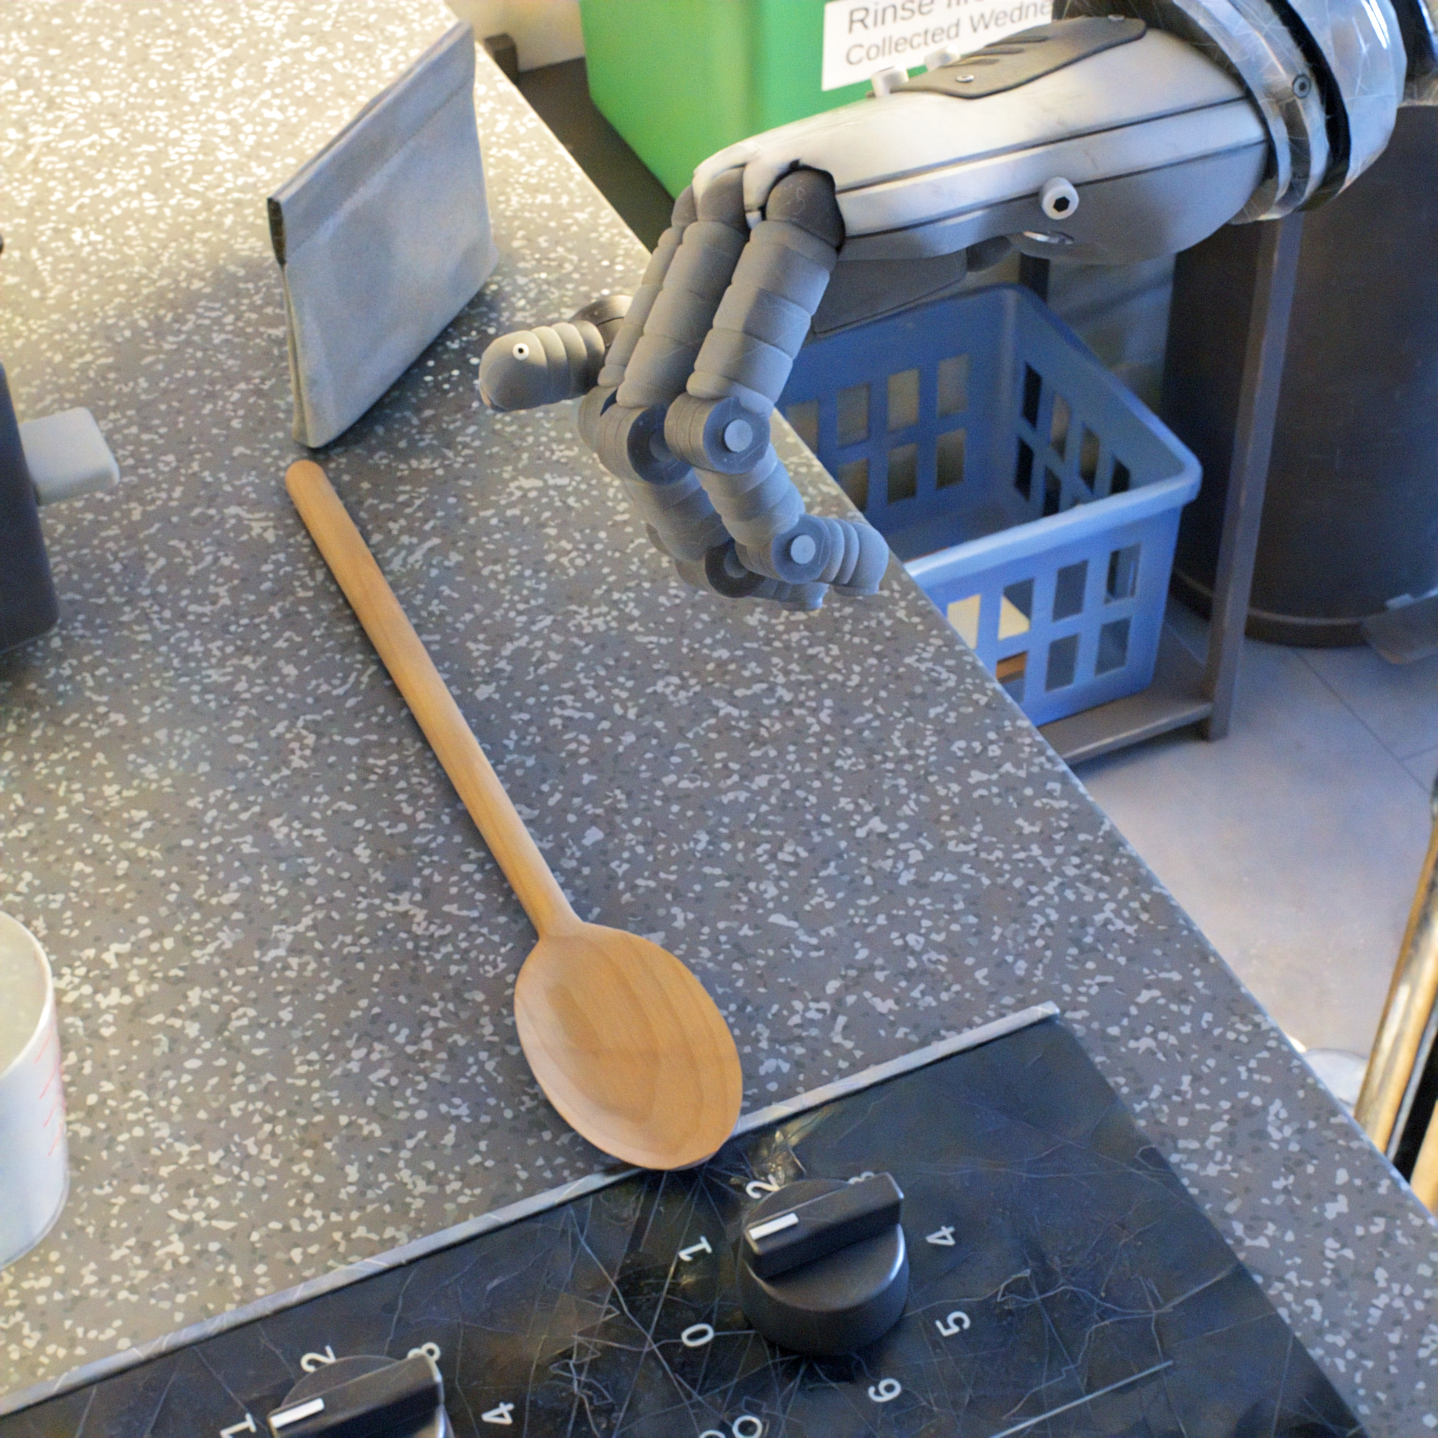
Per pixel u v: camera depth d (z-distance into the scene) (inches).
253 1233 26.55
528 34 73.46
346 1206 26.76
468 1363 25.19
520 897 29.10
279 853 30.16
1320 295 77.78
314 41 42.48
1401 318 77.98
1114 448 80.66
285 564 33.63
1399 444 81.03
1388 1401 24.99
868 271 19.73
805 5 62.05
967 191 18.20
